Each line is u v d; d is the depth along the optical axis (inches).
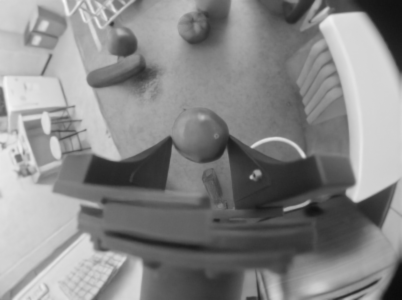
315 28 3.31
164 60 8.40
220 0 4.02
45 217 53.95
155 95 9.70
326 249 4.03
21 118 38.37
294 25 3.99
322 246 4.36
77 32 9.45
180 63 8.14
